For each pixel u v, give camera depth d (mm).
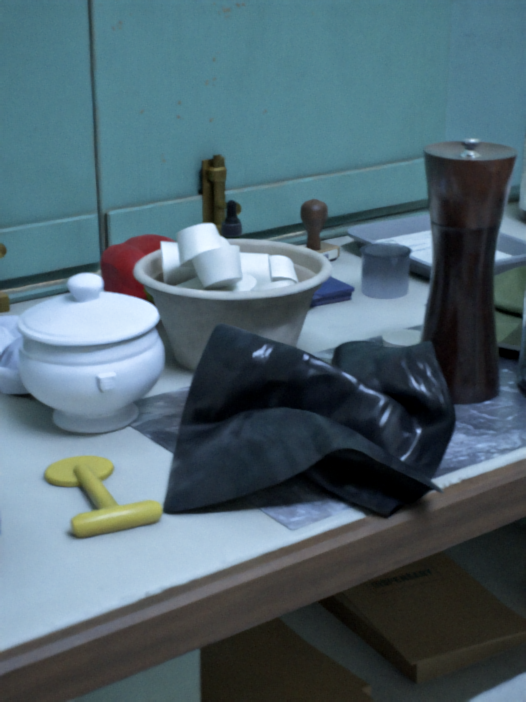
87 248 1237
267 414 845
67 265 1229
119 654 701
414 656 1110
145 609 707
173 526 797
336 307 1199
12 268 1194
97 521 781
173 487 832
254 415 853
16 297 1204
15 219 1190
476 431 931
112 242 1252
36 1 1139
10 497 834
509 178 930
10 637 682
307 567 770
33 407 974
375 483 824
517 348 1058
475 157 935
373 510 810
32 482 854
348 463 834
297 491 840
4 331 1049
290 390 899
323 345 1103
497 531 1371
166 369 1049
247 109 1311
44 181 1197
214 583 733
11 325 1114
